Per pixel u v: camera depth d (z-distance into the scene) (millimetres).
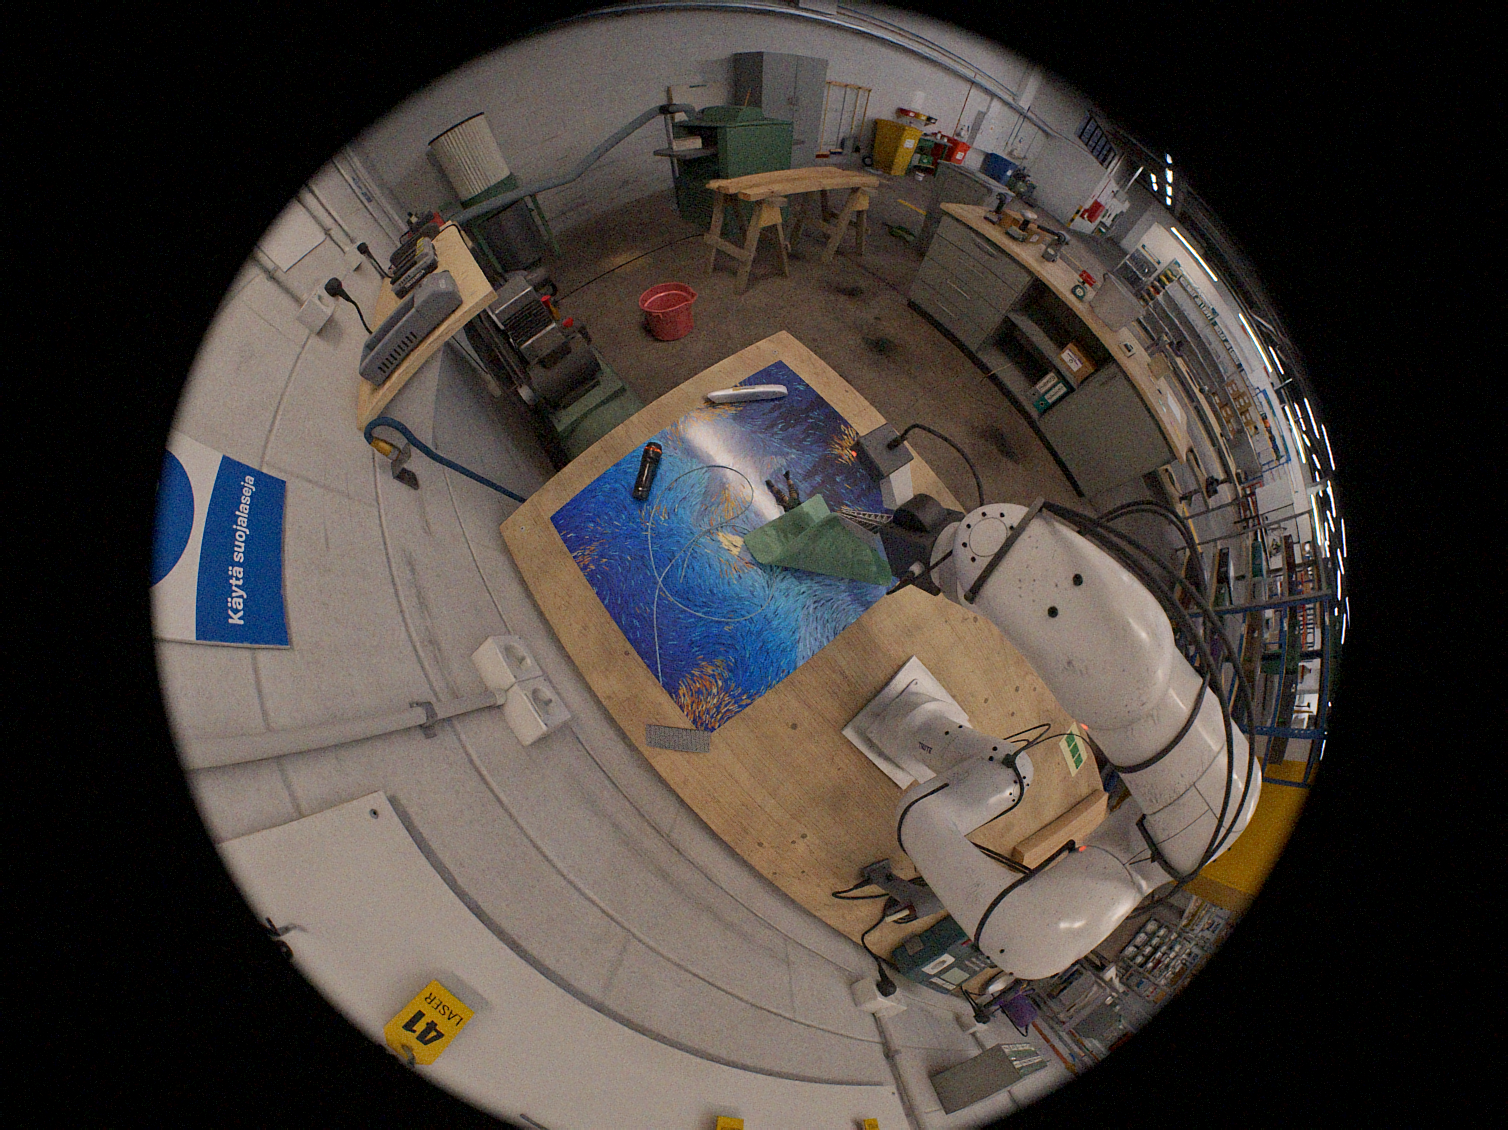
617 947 183
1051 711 527
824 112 1271
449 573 377
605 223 1918
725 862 474
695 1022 133
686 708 533
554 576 561
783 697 537
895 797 511
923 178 2333
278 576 91
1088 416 1120
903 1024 219
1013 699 533
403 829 111
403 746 168
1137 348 741
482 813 200
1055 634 123
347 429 225
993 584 164
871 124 1477
